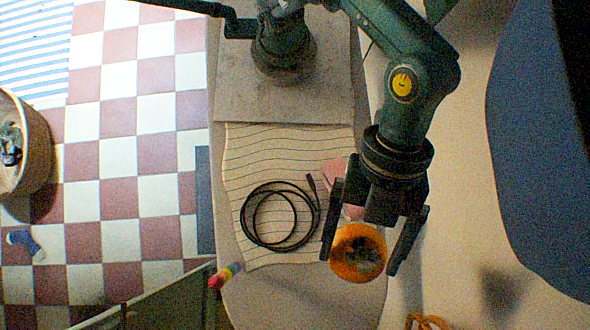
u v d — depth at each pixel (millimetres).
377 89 1034
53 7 1804
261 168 785
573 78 273
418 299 813
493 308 476
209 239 1617
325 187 779
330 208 376
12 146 1492
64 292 1572
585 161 118
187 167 1672
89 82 1737
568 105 125
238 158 787
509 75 188
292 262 753
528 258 217
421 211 351
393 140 304
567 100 125
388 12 313
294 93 798
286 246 755
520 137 184
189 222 1632
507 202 233
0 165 1668
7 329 1534
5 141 1476
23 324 1542
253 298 742
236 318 735
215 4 648
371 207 323
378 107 1043
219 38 833
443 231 650
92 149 1683
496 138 241
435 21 433
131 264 1599
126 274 1591
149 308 808
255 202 773
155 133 1699
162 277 1591
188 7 628
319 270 752
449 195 613
